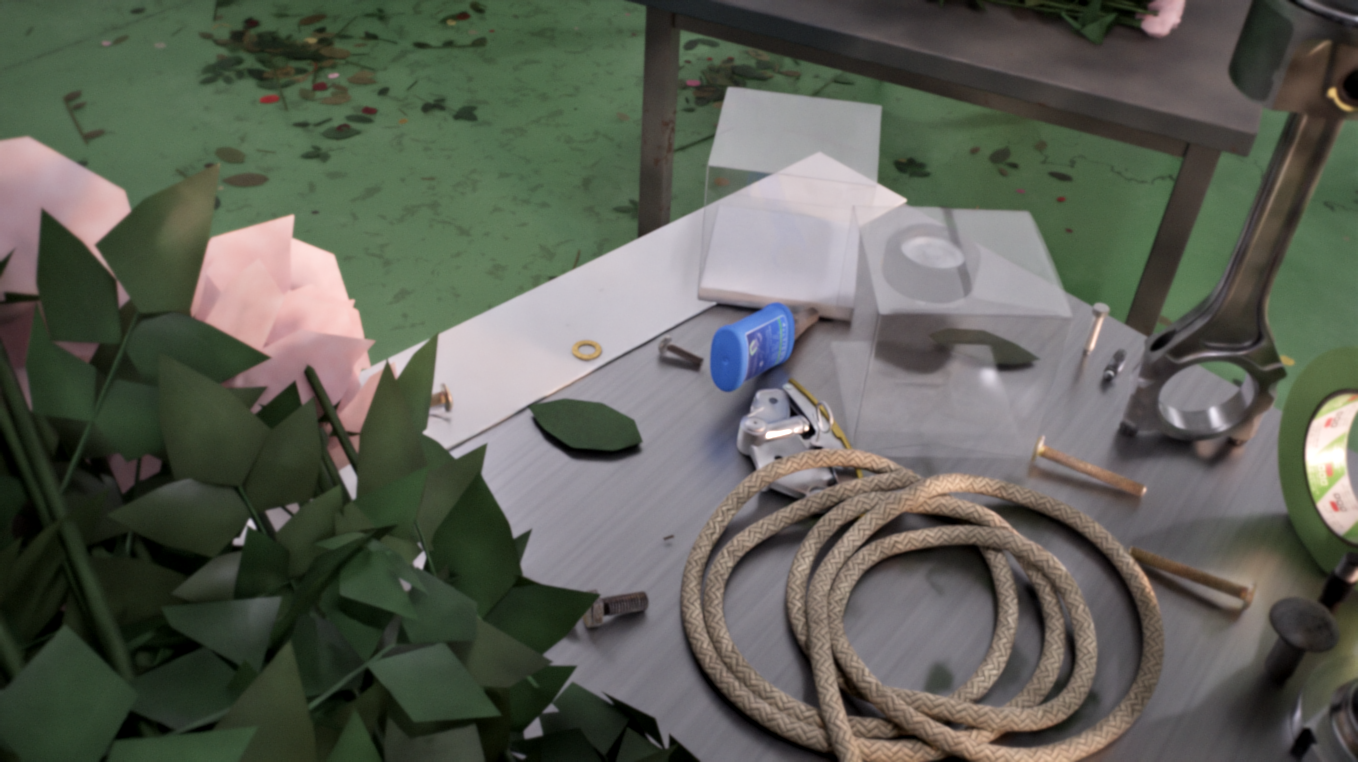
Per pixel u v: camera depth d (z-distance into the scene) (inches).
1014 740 22.99
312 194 94.83
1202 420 29.18
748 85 111.72
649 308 31.80
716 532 25.88
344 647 15.28
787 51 68.82
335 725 14.65
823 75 113.98
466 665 15.60
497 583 19.24
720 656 23.66
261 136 100.55
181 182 17.37
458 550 18.76
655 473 27.55
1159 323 88.97
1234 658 24.68
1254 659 24.70
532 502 26.70
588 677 23.47
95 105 102.65
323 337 22.30
